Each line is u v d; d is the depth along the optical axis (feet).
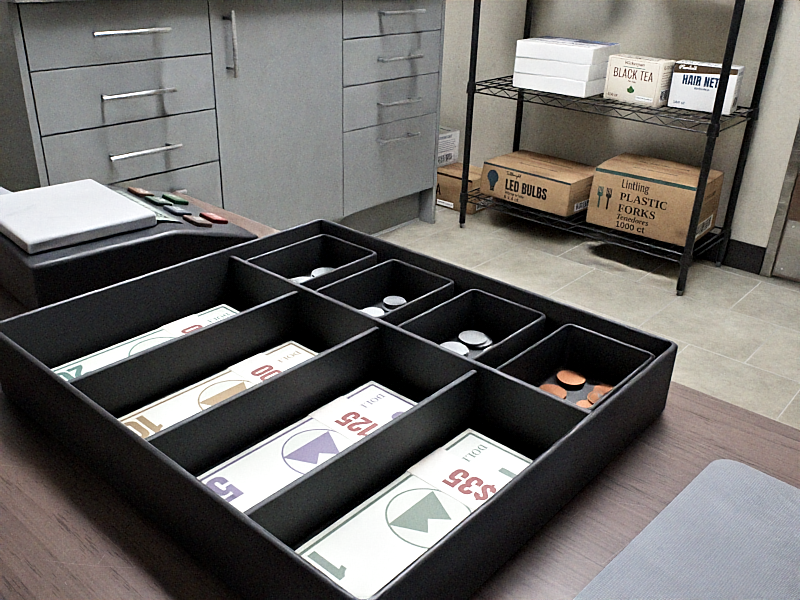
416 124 8.961
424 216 9.843
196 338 1.636
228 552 1.128
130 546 1.240
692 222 7.646
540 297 1.765
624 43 8.795
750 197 8.390
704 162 7.384
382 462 1.355
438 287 1.948
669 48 8.475
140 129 6.307
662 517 1.317
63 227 1.974
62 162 5.896
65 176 5.948
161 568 1.199
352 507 1.319
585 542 1.276
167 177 6.642
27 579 1.171
